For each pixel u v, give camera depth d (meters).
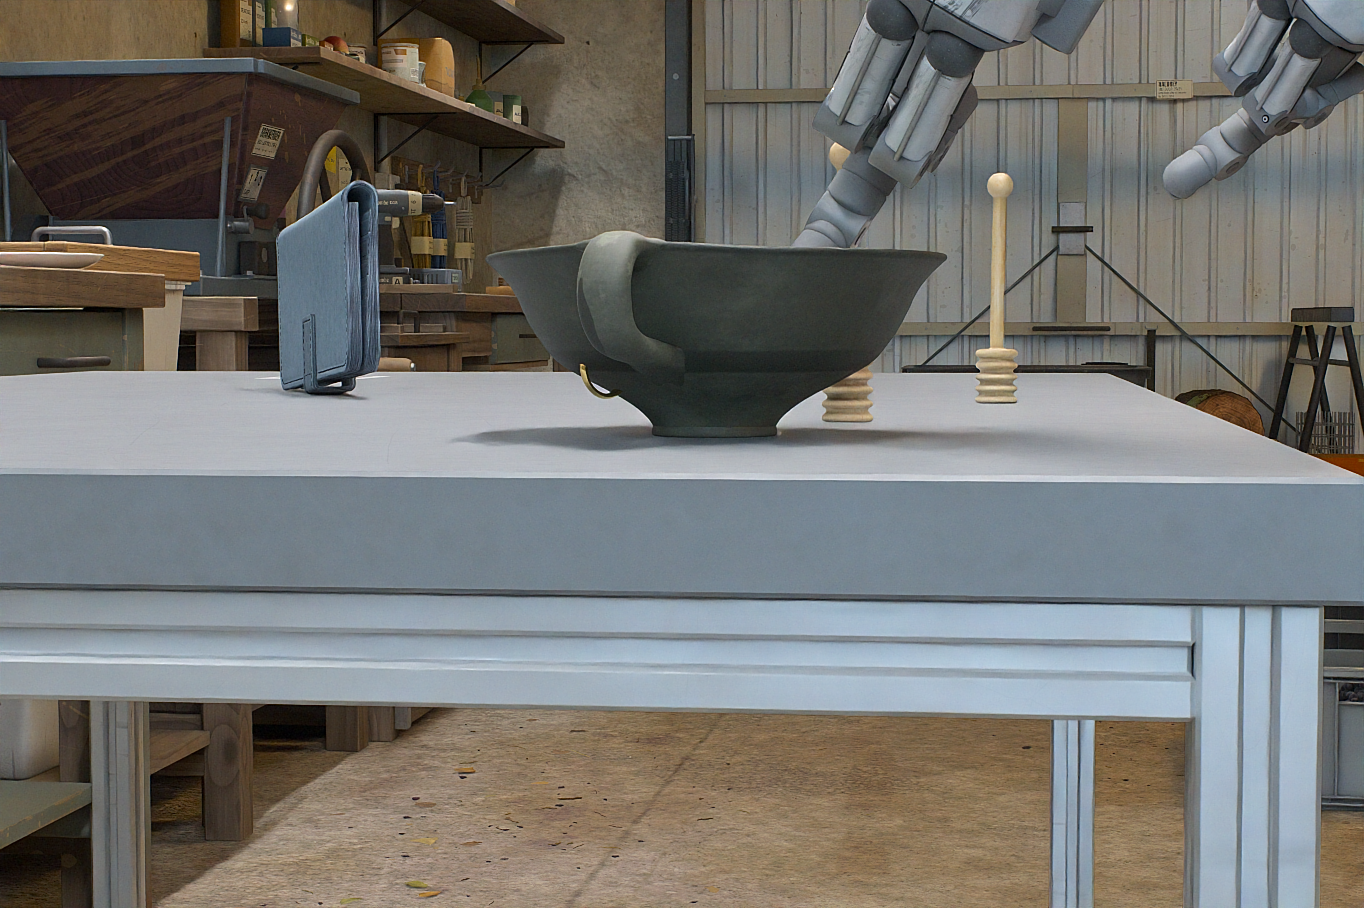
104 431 0.849
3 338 2.417
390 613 0.635
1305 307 7.112
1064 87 7.127
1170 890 3.072
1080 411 1.030
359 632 0.638
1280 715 0.608
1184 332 7.099
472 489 0.620
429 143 6.608
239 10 4.805
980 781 3.800
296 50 4.759
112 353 2.705
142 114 3.543
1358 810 3.567
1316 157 7.082
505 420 0.941
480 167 7.199
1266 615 0.614
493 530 0.620
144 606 0.644
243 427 0.880
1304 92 1.018
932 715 0.620
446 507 0.622
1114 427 0.875
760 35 7.280
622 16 7.293
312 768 3.915
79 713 2.852
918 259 0.775
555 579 0.619
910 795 3.689
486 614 0.632
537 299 0.785
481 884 3.108
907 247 7.274
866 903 3.005
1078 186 7.149
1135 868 3.196
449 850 3.308
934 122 0.784
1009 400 1.127
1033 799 3.657
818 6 7.271
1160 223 7.158
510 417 0.970
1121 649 0.619
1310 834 0.608
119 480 0.632
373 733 4.162
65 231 3.355
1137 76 7.144
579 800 3.652
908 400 1.175
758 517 0.611
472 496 0.620
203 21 4.793
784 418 0.958
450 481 0.621
